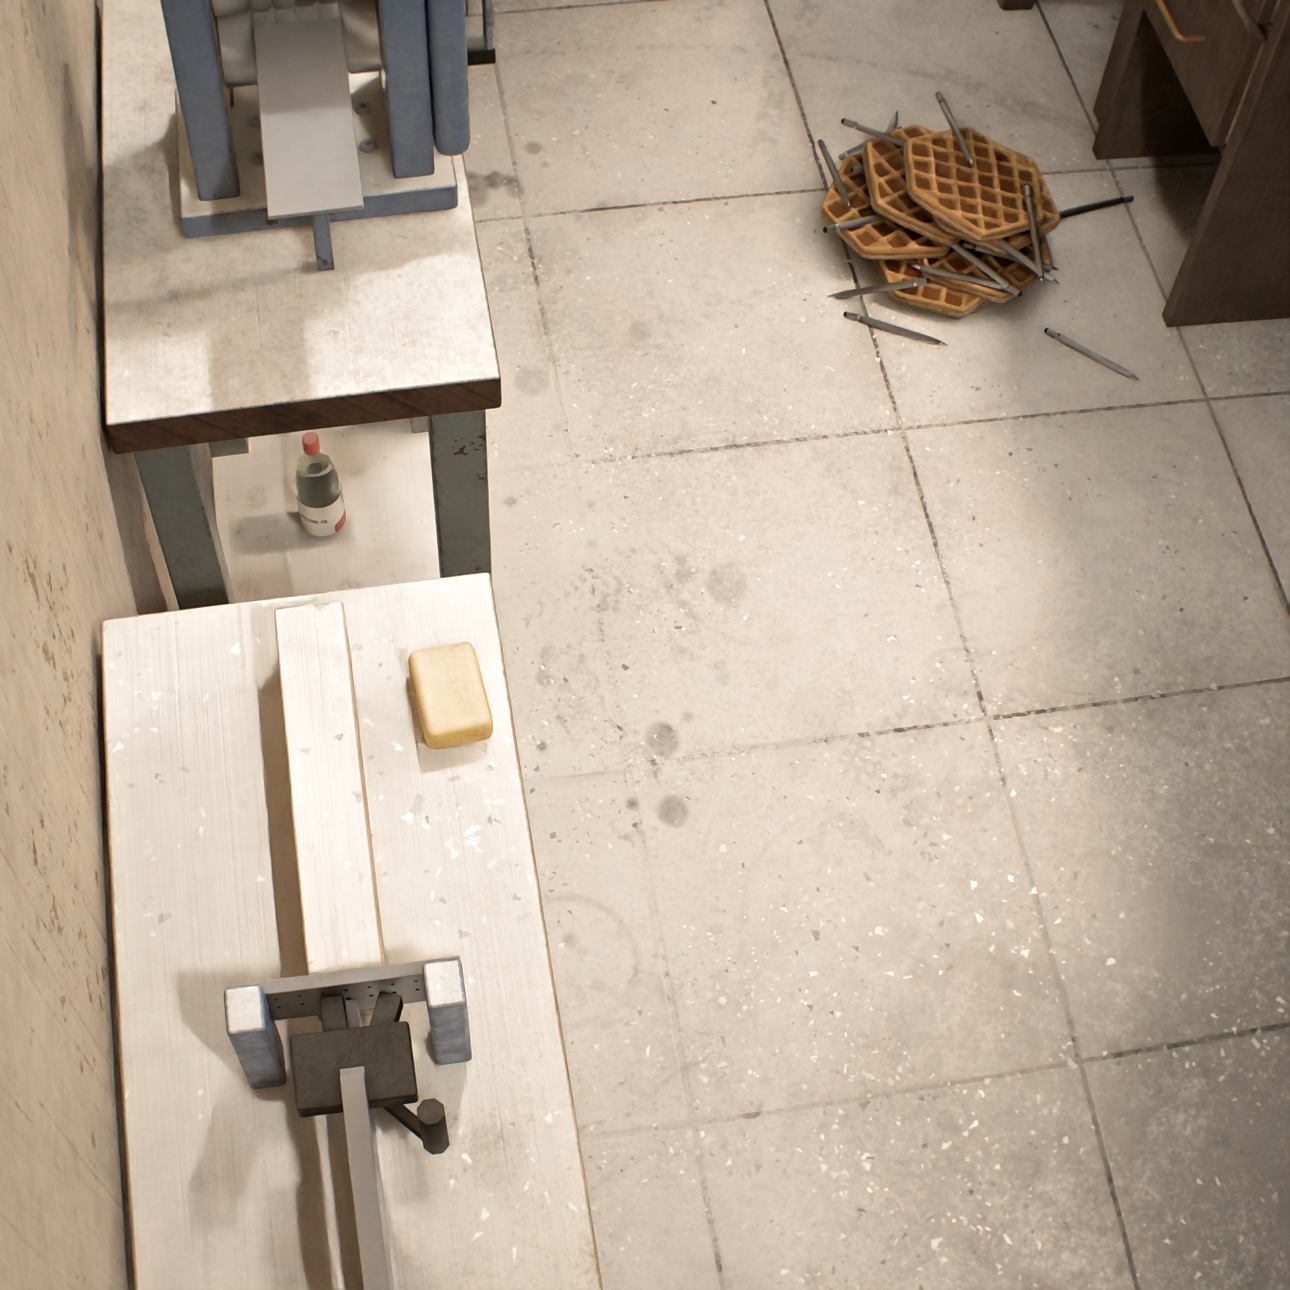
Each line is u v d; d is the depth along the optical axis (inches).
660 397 90.79
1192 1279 70.91
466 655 44.42
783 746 81.88
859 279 94.65
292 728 42.18
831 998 76.42
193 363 51.56
